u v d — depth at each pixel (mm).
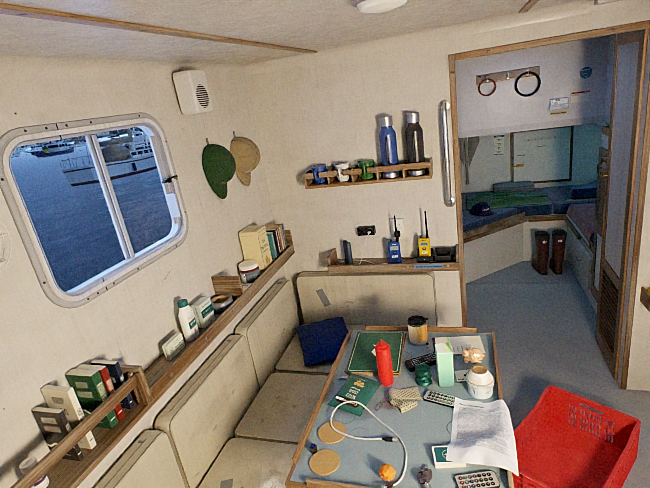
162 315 1638
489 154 4509
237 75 2260
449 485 1177
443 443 1314
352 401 1503
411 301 2440
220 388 1829
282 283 2539
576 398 2088
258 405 2016
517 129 3268
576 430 2134
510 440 1271
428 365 1582
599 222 2862
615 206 2316
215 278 1942
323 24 1352
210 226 1967
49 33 908
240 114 2274
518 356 2764
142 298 1542
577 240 3480
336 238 2536
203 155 1917
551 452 2037
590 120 3111
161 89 1686
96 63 1361
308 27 1364
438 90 2090
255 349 2140
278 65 2262
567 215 3747
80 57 1255
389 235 2434
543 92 3132
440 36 2002
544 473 1939
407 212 2355
